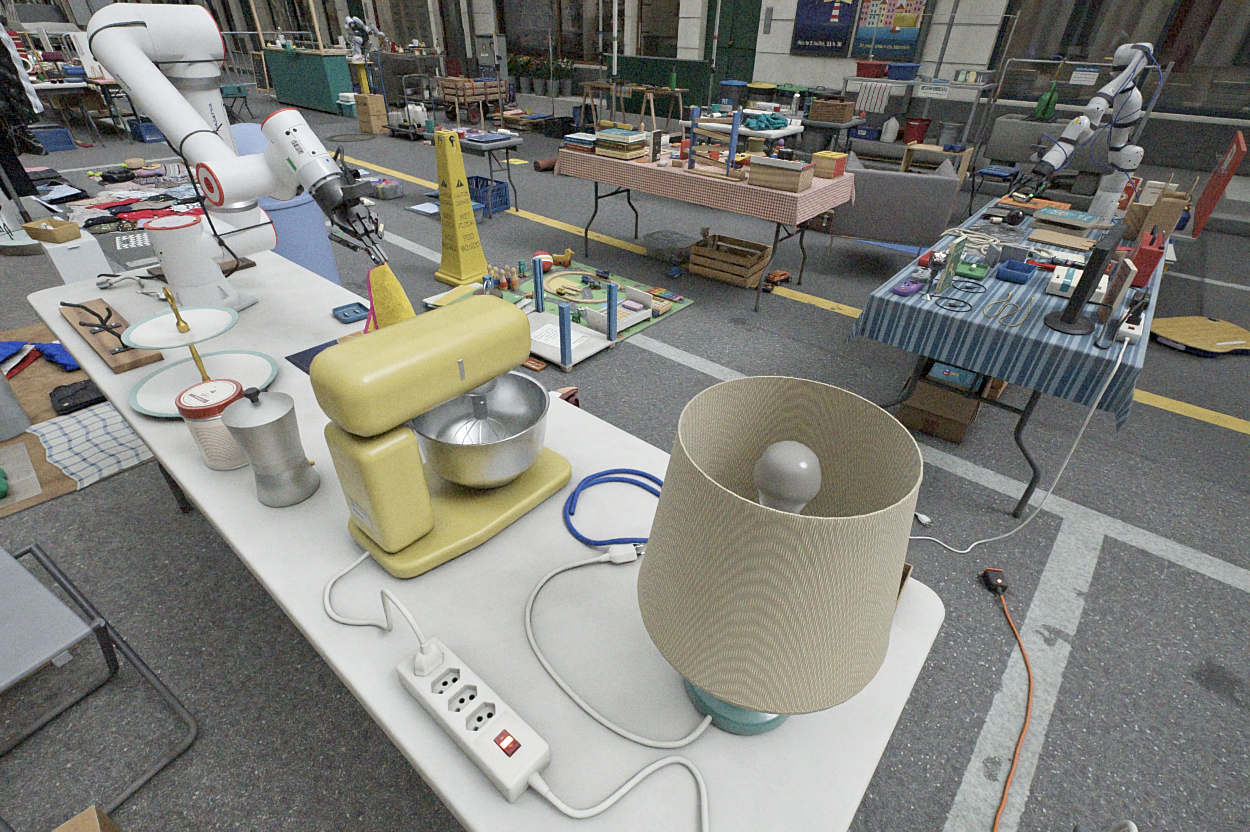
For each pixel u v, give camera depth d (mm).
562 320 2823
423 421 903
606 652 718
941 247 2435
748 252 4192
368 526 782
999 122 5993
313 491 940
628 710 658
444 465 827
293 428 880
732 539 438
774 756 620
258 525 883
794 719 654
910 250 4690
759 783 598
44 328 3004
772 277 3997
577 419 1131
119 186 5845
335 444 726
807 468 482
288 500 912
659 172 3601
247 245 1481
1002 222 2764
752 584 444
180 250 1366
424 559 793
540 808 575
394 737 636
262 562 824
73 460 2138
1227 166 3014
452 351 728
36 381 2581
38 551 1233
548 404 874
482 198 5186
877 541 425
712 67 7422
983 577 1926
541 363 3040
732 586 454
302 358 1301
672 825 565
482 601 776
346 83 10022
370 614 756
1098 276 1674
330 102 10033
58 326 1413
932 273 1928
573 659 709
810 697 489
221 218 1430
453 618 754
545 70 11695
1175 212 2310
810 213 3292
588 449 1053
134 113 8168
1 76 3453
